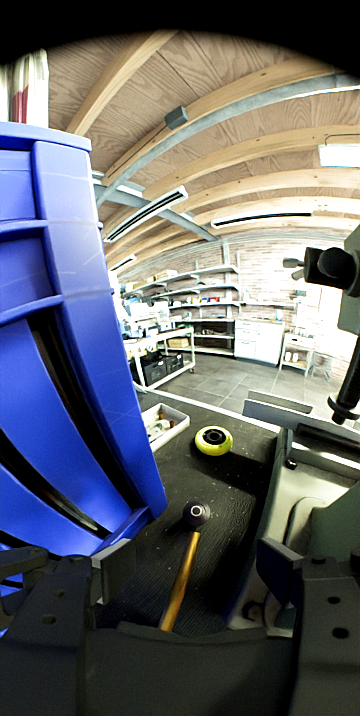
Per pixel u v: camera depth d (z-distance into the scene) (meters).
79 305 0.060
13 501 0.069
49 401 0.075
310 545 0.109
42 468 0.082
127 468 0.134
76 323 0.064
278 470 0.208
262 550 0.061
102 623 0.108
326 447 0.186
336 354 1.935
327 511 0.108
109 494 0.137
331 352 1.989
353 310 0.083
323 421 0.184
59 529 0.102
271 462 0.272
